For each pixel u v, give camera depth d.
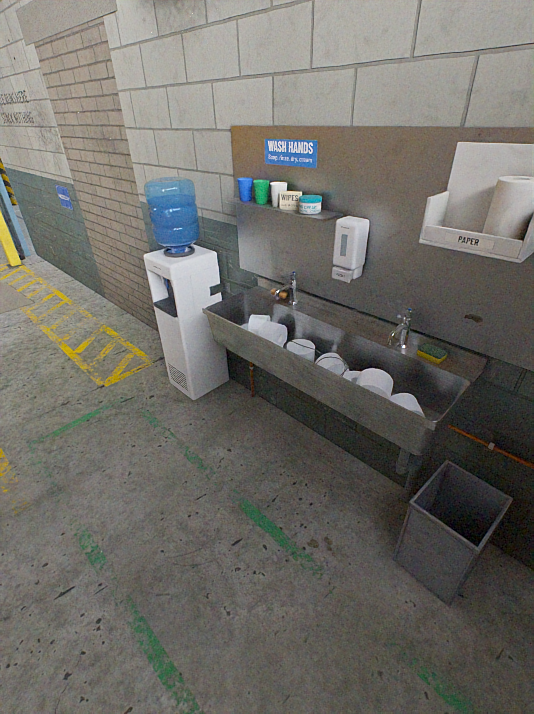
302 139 1.540
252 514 1.853
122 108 2.377
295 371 1.566
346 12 1.237
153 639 1.425
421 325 1.498
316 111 1.453
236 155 1.836
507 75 1.018
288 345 1.740
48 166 3.679
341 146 1.432
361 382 1.347
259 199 1.715
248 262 2.101
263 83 1.570
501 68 1.021
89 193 3.252
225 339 1.869
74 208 3.641
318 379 1.478
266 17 1.442
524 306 1.210
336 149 1.451
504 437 1.446
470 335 1.373
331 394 1.466
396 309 1.549
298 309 1.841
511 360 1.306
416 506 1.400
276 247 1.897
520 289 1.198
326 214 1.533
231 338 1.820
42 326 3.563
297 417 2.386
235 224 2.058
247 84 1.629
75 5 2.281
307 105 1.469
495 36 1.003
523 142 1.046
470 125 1.122
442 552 1.398
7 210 4.949
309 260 1.777
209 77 1.765
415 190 1.304
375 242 1.494
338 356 1.607
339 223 1.467
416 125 1.225
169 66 1.925
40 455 2.212
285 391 2.363
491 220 1.077
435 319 1.445
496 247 1.071
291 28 1.390
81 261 4.126
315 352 1.826
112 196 2.966
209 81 1.775
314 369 1.454
